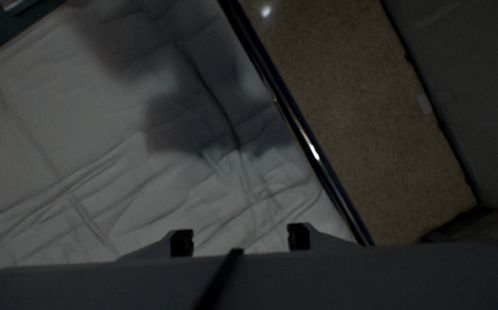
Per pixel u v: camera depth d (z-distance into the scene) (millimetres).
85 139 233
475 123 843
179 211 243
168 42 222
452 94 860
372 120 965
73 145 234
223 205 242
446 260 52
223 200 242
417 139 976
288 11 910
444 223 1023
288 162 236
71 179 238
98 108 229
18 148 234
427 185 1001
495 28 641
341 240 82
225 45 221
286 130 245
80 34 221
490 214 954
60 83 226
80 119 231
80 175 238
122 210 243
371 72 941
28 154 235
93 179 238
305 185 238
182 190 240
